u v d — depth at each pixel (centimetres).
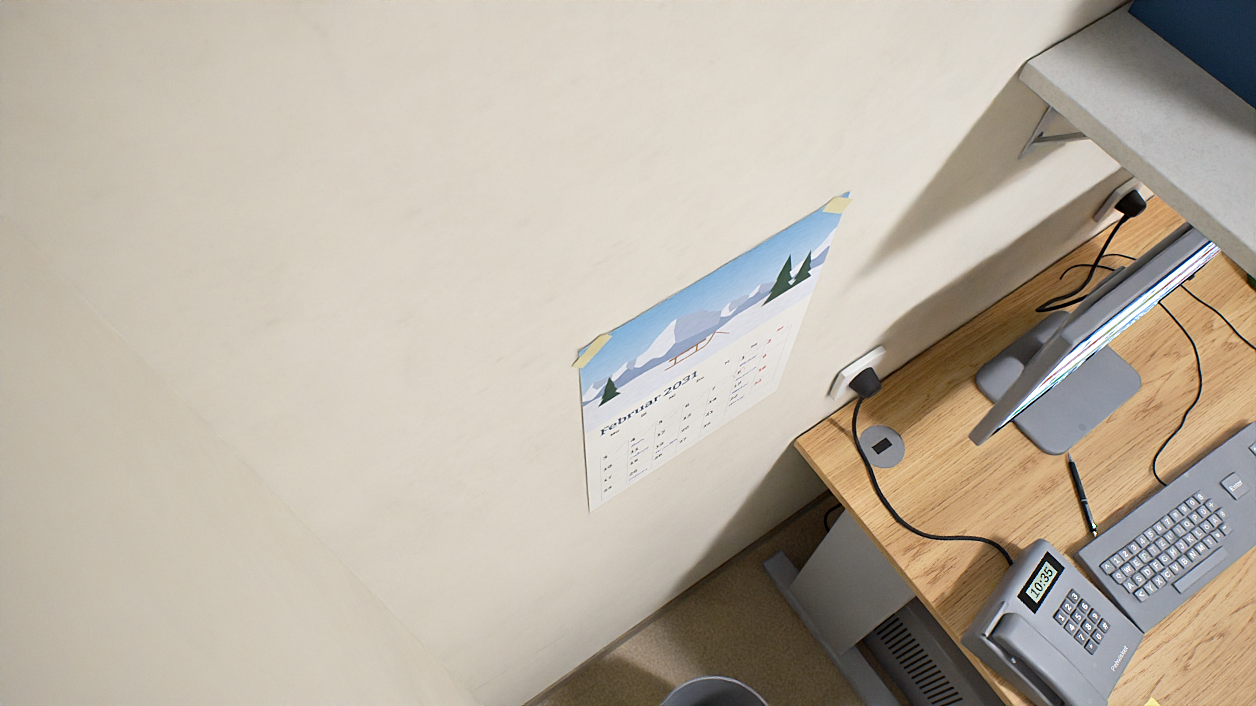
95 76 32.8
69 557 22.3
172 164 37.6
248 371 51.0
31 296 32.2
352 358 56.1
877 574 158.1
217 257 43.0
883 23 63.4
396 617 98.1
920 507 143.3
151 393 42.4
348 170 43.7
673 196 64.4
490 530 95.3
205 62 34.9
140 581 26.3
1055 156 114.2
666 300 76.8
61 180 35.1
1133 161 79.4
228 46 35.0
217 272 43.7
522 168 51.7
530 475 89.9
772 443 142.6
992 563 139.2
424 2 38.9
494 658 141.8
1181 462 147.5
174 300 43.5
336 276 49.2
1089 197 143.1
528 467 87.9
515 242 57.0
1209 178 77.4
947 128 85.4
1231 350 157.6
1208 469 144.8
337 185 44.1
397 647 82.2
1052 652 124.4
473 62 43.2
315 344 52.7
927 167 90.2
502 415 75.3
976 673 167.8
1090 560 137.5
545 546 111.7
